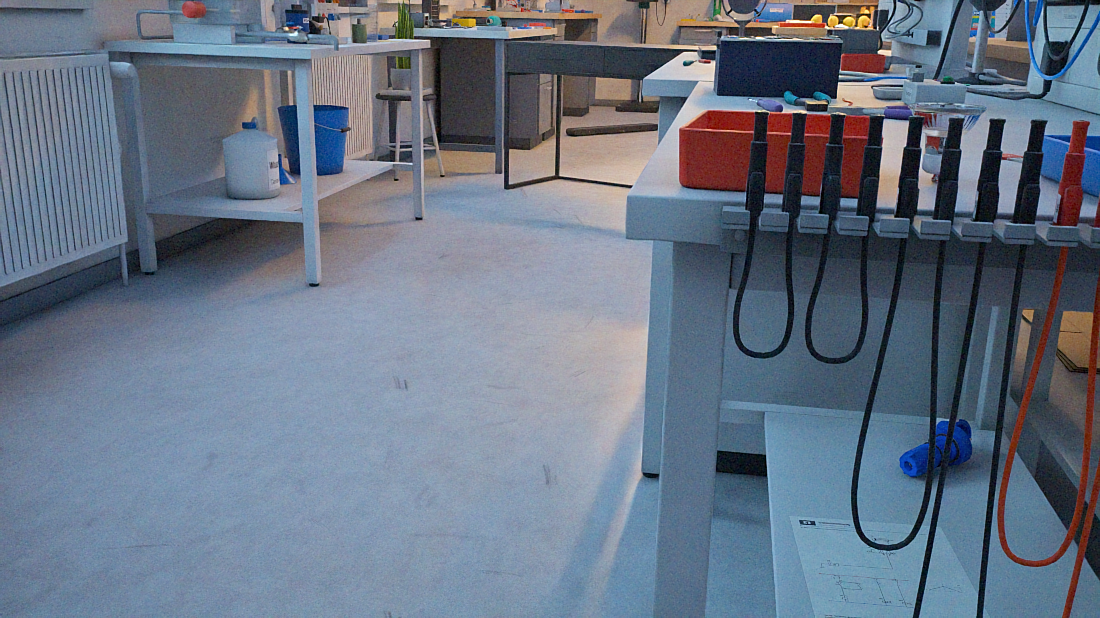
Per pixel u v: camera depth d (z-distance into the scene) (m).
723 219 0.592
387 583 1.688
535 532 1.862
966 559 1.373
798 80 1.461
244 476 2.059
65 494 1.972
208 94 4.039
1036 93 1.533
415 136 4.483
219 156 4.157
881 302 1.965
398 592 1.663
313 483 2.034
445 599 1.646
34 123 2.857
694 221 0.656
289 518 1.894
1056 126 1.131
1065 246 0.565
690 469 0.737
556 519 1.911
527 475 2.089
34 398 2.439
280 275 3.593
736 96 1.473
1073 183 0.586
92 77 3.090
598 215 4.794
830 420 1.831
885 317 1.972
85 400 2.433
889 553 1.381
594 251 4.068
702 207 0.653
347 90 5.108
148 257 3.529
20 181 2.811
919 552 1.386
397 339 2.929
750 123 0.802
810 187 0.662
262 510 1.922
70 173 3.017
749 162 0.618
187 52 3.267
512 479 2.070
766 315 2.011
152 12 3.297
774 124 0.797
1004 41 2.495
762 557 1.796
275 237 4.179
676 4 10.026
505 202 5.066
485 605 1.631
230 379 2.588
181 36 3.355
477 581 1.699
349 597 1.646
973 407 1.931
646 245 4.195
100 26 3.340
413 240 4.186
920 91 1.300
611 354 2.843
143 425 2.297
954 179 0.597
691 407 0.724
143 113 3.608
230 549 1.784
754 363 2.042
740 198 0.652
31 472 2.060
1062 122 1.176
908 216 0.599
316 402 2.450
